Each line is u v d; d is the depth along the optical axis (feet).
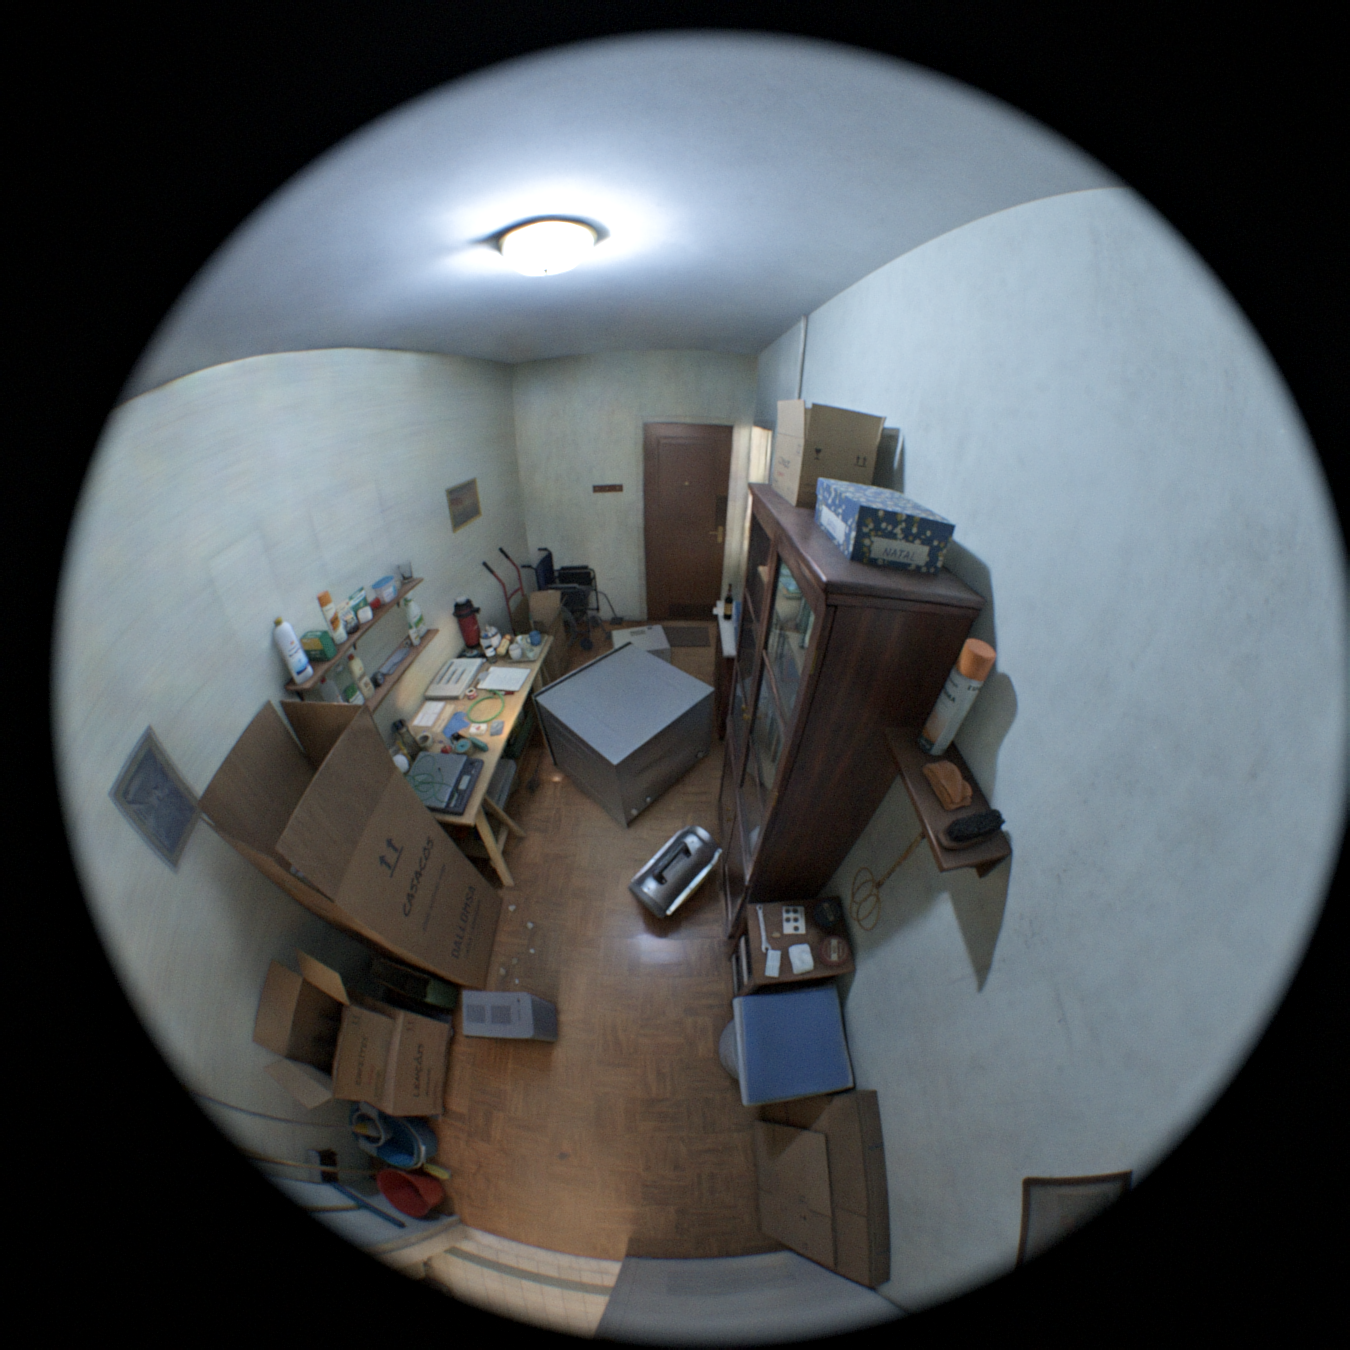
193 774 1.594
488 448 8.311
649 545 12.449
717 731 9.477
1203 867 0.513
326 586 3.936
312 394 2.528
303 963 2.198
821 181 1.036
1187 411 0.406
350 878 2.575
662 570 13.040
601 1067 4.039
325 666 3.584
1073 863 1.264
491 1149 2.453
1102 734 1.205
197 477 1.182
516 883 6.403
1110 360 0.688
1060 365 1.013
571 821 7.640
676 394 9.426
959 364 1.823
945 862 1.715
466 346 5.225
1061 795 1.433
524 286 2.987
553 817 7.669
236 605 2.289
